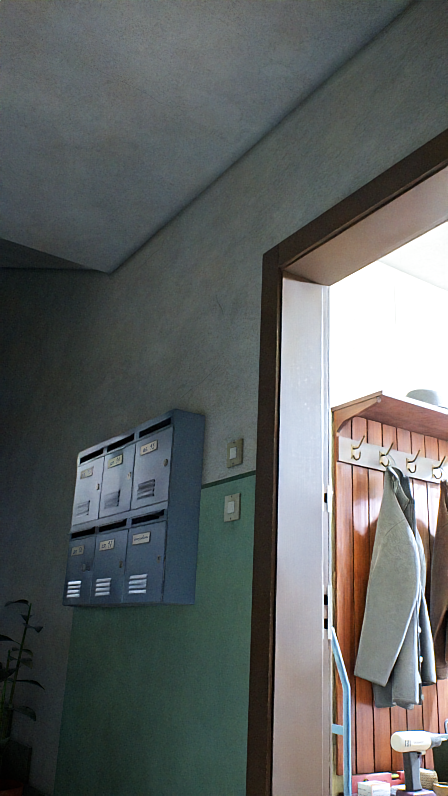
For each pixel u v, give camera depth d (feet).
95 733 8.480
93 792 8.202
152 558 7.409
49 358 13.324
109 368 10.676
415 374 10.613
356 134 6.717
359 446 9.158
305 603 6.372
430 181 5.796
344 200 6.575
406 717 8.727
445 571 9.162
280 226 7.494
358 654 8.350
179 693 7.154
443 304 11.449
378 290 10.621
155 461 7.840
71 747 8.938
